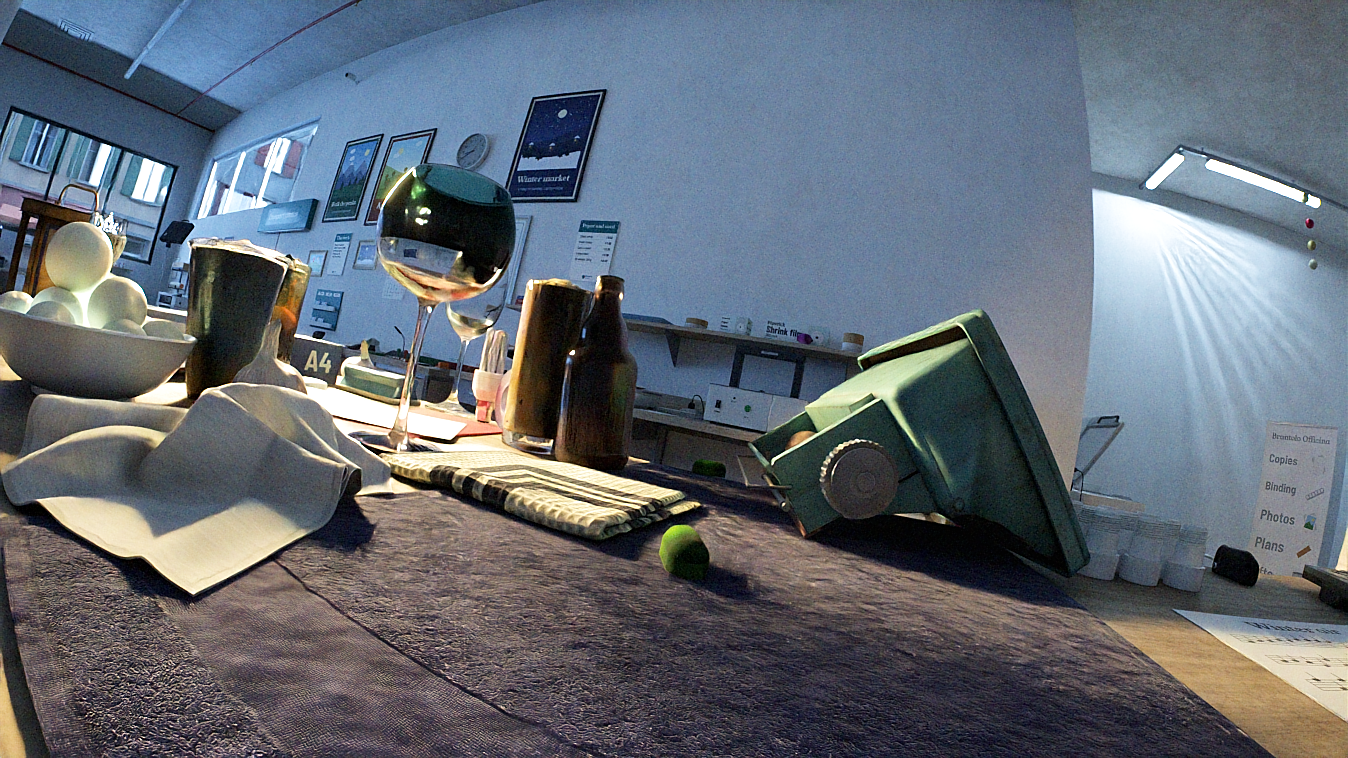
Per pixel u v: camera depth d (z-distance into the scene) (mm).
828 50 2860
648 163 3204
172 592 85
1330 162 2056
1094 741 94
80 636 54
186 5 3000
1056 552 295
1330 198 2387
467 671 105
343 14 3846
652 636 148
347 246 4227
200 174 6385
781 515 390
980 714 114
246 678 72
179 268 5743
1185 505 3602
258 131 5540
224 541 115
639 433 2703
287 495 167
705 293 2991
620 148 3289
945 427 294
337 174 4465
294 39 4196
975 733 105
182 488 141
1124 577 303
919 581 252
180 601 84
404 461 280
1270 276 3316
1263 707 94
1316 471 1881
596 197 3310
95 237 189
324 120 4775
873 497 293
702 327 2742
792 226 2852
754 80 3011
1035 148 2390
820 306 2762
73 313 182
